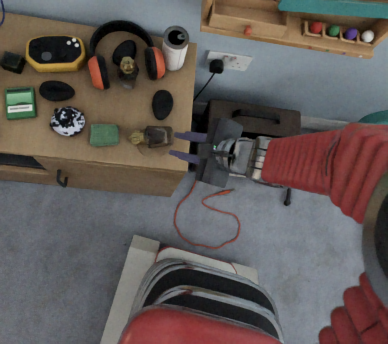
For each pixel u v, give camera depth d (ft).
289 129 4.154
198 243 4.805
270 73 4.032
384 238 0.688
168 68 3.246
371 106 4.662
